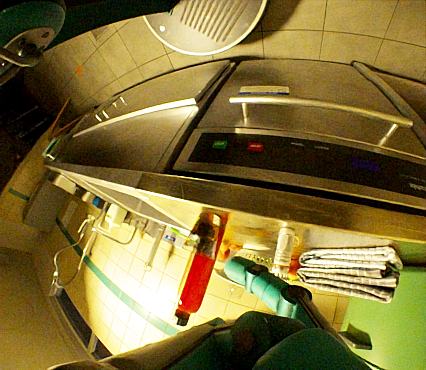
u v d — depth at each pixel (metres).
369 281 0.117
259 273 0.087
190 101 0.363
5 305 0.462
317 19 0.310
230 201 0.174
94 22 0.151
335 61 0.430
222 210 0.174
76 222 1.310
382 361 0.088
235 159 0.244
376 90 0.256
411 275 0.128
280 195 0.161
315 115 0.255
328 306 0.492
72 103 1.222
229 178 0.239
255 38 0.488
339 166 0.185
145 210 0.883
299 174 0.200
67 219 1.397
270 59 0.530
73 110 1.356
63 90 1.022
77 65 0.738
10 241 1.077
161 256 0.873
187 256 0.835
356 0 0.183
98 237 1.097
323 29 0.336
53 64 0.699
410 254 0.112
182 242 0.865
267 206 0.159
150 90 0.549
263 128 0.272
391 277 0.095
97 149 0.441
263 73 0.423
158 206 0.301
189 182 0.205
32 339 0.425
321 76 0.344
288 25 0.382
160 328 0.632
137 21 0.468
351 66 0.377
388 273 0.106
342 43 0.345
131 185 0.238
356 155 0.184
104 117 0.591
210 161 0.256
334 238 0.146
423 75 0.227
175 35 0.403
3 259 0.809
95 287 0.852
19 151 1.989
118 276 0.863
